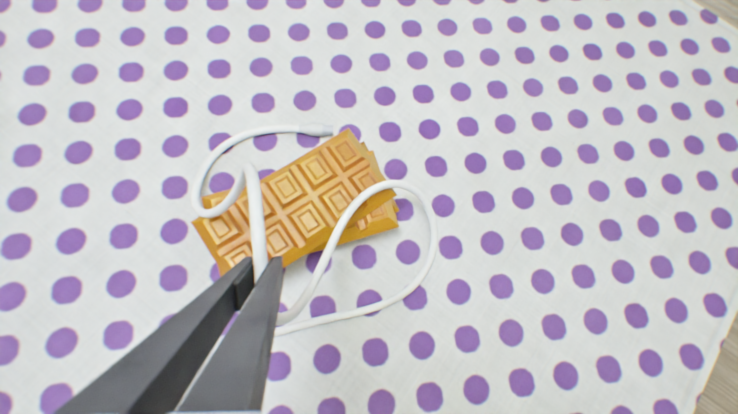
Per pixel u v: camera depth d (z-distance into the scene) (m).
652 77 0.422
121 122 0.348
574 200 0.372
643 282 0.356
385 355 0.316
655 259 0.363
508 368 0.323
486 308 0.335
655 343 0.341
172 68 0.368
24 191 0.324
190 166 0.343
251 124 0.360
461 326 0.328
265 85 0.373
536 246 0.355
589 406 0.321
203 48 0.378
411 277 0.336
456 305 0.333
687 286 0.359
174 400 0.110
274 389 0.301
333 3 0.408
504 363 0.323
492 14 0.425
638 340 0.340
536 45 0.419
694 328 0.348
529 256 0.352
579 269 0.353
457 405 0.311
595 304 0.345
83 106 0.349
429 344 0.322
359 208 0.311
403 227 0.347
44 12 0.371
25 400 0.283
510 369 0.322
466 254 0.346
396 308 0.327
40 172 0.329
